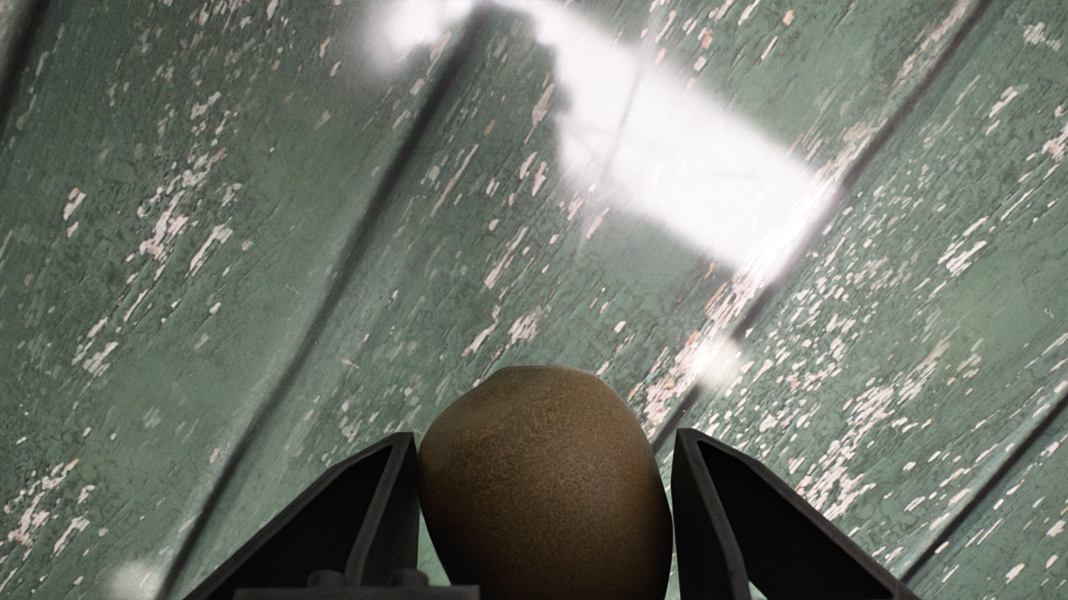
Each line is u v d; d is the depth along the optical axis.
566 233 0.351
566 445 0.124
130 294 0.346
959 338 0.386
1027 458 0.416
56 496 0.379
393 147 0.332
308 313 0.355
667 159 0.343
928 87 0.340
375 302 0.356
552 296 0.362
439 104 0.327
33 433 0.366
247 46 0.313
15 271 0.338
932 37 0.332
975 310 0.381
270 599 0.078
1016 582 0.447
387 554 0.117
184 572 0.401
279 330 0.357
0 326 0.346
